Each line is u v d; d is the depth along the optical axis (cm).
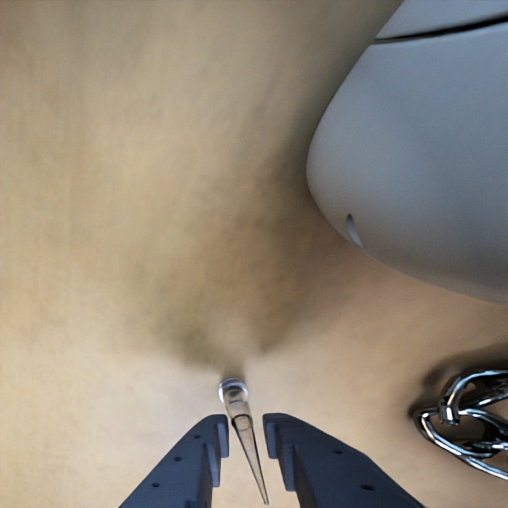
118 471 14.8
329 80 8.7
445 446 10.8
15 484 16.6
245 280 10.5
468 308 9.9
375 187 5.0
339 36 8.5
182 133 9.4
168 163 9.8
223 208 9.9
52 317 12.5
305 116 8.9
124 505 7.8
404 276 9.7
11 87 9.9
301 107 8.8
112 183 10.3
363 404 11.3
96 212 10.7
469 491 11.9
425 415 10.7
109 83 9.4
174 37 8.8
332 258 9.8
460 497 12.0
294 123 8.9
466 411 10.4
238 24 8.6
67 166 10.4
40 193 10.9
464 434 11.2
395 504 6.3
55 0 9.1
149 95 9.3
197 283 10.9
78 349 12.8
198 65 8.9
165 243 10.6
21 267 12.0
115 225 10.8
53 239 11.4
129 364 12.6
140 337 12.1
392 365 10.7
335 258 9.8
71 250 11.4
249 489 13.6
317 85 8.7
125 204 10.4
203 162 9.6
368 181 5.2
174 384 12.5
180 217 10.2
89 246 11.2
